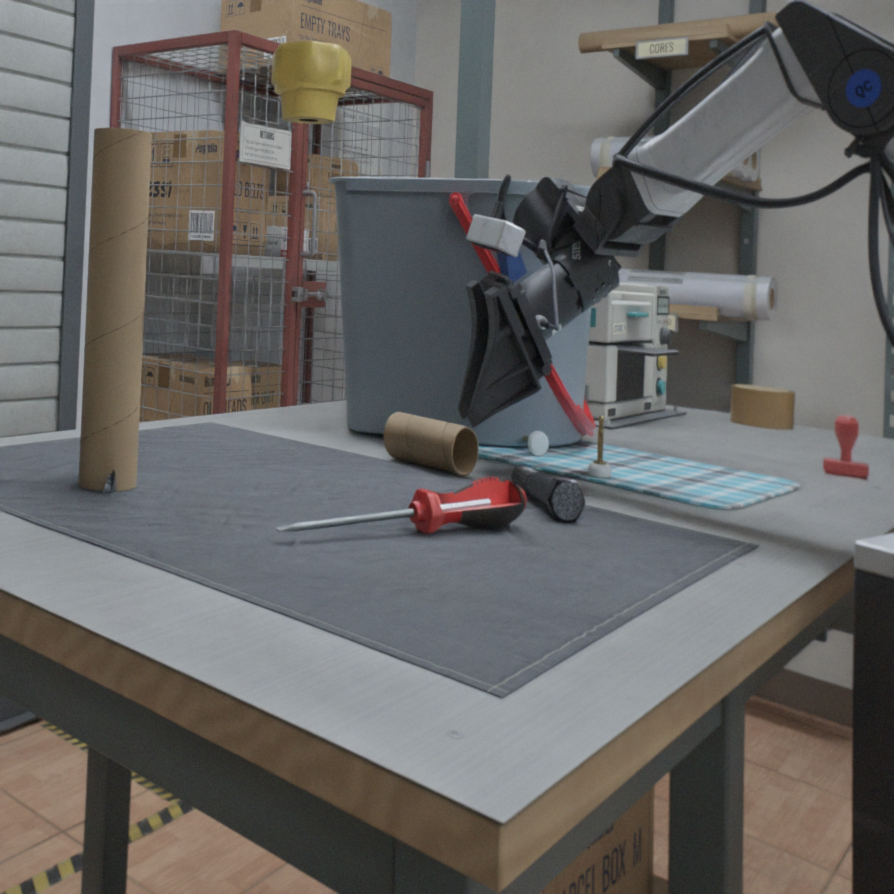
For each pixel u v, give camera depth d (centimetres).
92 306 90.3
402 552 76.7
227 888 204.3
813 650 311.4
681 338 339.5
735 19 296.7
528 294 109.6
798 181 318.4
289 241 279.9
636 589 71.9
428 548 78.3
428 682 53.5
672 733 55.1
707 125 99.5
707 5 338.4
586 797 46.8
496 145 387.4
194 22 317.5
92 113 287.5
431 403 125.6
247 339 339.6
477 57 193.4
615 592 70.9
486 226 110.1
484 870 41.2
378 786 44.6
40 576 66.3
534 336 107.9
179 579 67.4
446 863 42.4
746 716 305.0
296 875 210.0
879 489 117.4
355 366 128.8
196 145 275.2
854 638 72.9
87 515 81.5
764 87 95.2
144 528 78.6
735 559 82.3
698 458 128.9
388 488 98.2
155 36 305.2
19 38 263.8
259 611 62.4
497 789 43.1
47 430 272.0
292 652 56.2
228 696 50.8
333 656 56.1
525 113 380.0
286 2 296.5
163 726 58.6
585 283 109.2
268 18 301.7
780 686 316.2
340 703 50.2
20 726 265.9
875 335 303.6
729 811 72.4
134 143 90.2
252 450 113.0
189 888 203.5
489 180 122.7
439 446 106.7
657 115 102.3
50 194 270.9
